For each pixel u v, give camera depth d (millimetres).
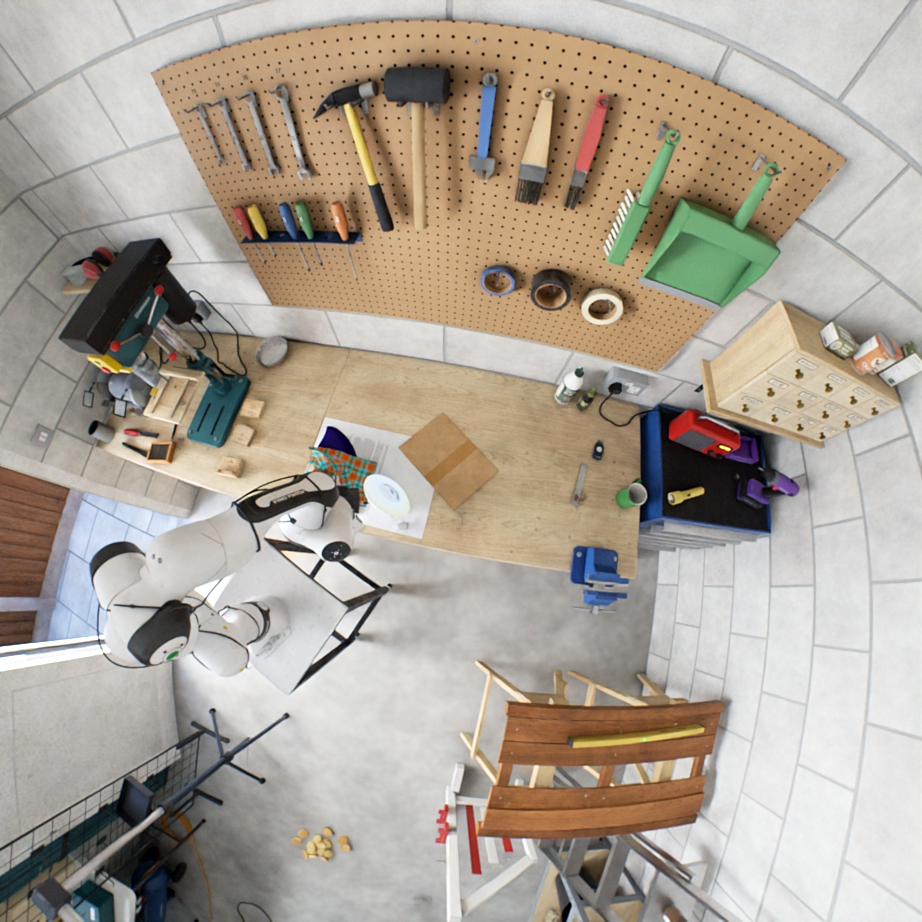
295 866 1074
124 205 630
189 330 1323
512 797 846
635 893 798
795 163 326
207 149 496
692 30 231
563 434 1207
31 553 1331
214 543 442
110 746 861
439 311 984
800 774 537
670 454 1134
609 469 1166
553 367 1180
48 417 836
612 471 1164
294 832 1180
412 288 907
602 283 753
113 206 625
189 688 1462
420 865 1156
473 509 1097
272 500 561
